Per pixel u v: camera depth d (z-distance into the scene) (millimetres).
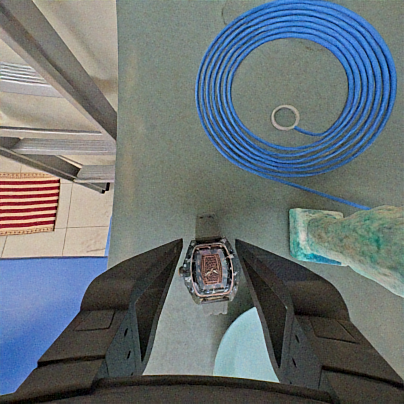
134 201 176
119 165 182
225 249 118
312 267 168
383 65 203
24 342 240
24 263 255
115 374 56
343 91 202
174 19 213
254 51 209
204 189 179
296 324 58
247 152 184
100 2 273
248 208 177
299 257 153
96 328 56
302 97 200
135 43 207
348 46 207
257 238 172
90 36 314
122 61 203
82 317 60
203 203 177
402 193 183
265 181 182
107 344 52
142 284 70
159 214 174
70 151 551
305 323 57
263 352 151
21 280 251
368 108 194
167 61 205
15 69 352
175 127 191
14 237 976
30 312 245
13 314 245
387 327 162
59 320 244
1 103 495
